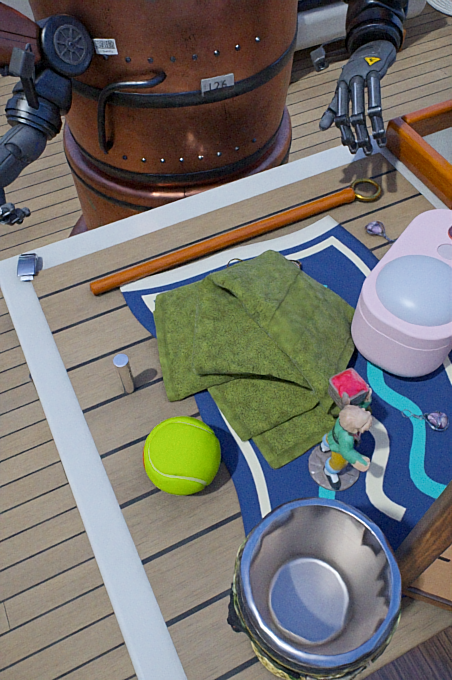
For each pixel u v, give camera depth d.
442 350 0.527
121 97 0.755
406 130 0.754
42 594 1.034
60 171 1.682
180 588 0.474
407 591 0.455
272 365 0.542
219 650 0.448
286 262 0.608
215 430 0.552
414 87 1.898
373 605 0.318
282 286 0.576
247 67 0.756
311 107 1.843
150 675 0.444
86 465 0.541
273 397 0.555
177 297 0.619
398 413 0.561
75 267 0.673
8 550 1.078
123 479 0.527
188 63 0.721
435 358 0.535
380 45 0.650
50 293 0.651
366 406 0.474
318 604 0.355
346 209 0.722
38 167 1.693
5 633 0.999
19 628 1.003
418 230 0.585
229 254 0.676
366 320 0.539
